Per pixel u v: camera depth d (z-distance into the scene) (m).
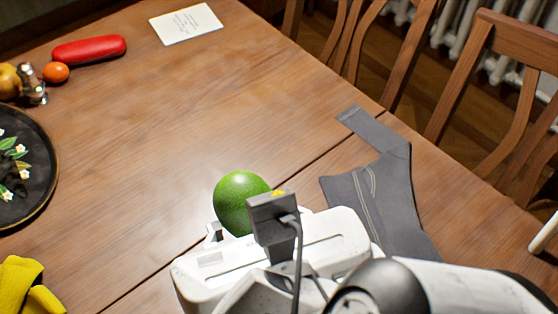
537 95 1.949
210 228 0.573
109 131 1.070
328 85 1.163
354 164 1.029
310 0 2.443
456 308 0.339
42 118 1.088
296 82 1.168
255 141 1.060
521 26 0.985
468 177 1.014
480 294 0.364
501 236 0.936
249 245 0.534
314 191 0.988
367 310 0.343
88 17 2.487
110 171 1.008
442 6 1.091
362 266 0.369
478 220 0.956
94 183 0.990
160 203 0.965
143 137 1.062
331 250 0.519
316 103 1.129
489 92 2.204
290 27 1.432
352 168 1.023
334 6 2.456
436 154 1.048
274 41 1.252
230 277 0.506
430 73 2.293
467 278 0.374
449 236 0.934
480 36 1.036
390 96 1.258
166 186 0.989
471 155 2.015
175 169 1.014
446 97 1.147
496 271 0.419
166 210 0.956
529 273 0.893
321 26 2.479
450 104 1.147
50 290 0.859
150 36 1.254
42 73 1.129
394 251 0.907
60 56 1.151
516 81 1.988
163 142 1.054
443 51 2.281
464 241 0.928
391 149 1.032
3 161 1.011
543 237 0.874
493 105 2.180
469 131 2.090
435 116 1.188
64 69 1.127
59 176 0.999
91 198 0.970
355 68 1.342
